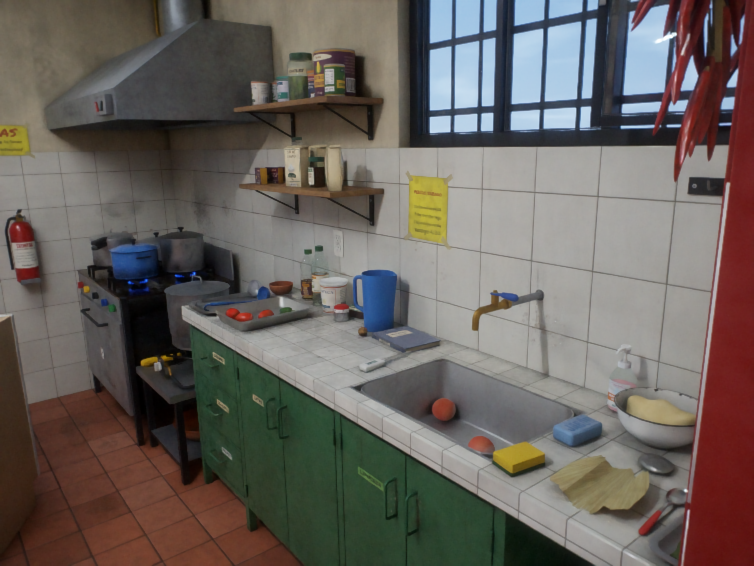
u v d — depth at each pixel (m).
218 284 2.935
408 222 2.164
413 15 2.059
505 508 1.214
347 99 2.070
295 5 2.526
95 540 2.414
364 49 2.211
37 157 3.508
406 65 2.106
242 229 3.283
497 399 1.745
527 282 1.780
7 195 3.447
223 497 2.696
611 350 1.593
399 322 2.303
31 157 3.489
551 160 1.646
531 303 1.781
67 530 2.480
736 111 0.201
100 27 3.596
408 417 1.509
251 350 2.085
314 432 1.866
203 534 2.442
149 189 3.941
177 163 3.904
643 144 1.494
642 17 0.376
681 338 1.438
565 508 1.126
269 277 3.117
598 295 1.598
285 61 2.660
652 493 1.170
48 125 3.464
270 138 2.879
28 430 2.613
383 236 2.296
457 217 1.967
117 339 3.098
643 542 1.028
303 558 2.081
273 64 2.746
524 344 1.828
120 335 3.041
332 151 2.122
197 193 3.714
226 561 2.280
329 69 2.054
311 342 2.098
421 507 1.483
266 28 2.694
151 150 3.906
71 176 3.638
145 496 2.713
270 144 2.888
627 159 1.473
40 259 3.612
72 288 3.753
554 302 1.714
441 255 2.057
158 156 3.940
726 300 0.211
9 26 3.314
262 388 2.124
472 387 1.820
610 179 1.517
